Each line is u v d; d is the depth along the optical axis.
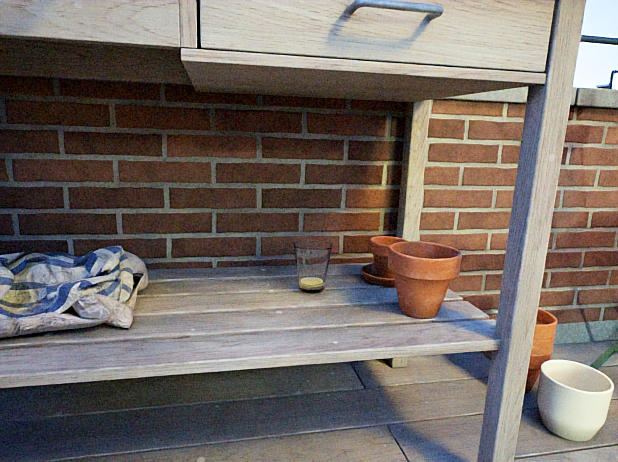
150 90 1.012
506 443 0.787
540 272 0.719
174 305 0.859
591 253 1.373
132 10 0.521
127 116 1.015
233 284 0.986
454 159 1.206
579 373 1.036
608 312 1.440
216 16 0.540
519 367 0.755
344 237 1.192
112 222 1.060
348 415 1.028
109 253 0.879
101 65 0.936
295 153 1.113
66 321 0.701
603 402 0.924
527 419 1.035
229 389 1.115
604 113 1.270
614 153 1.308
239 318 0.810
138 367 0.638
